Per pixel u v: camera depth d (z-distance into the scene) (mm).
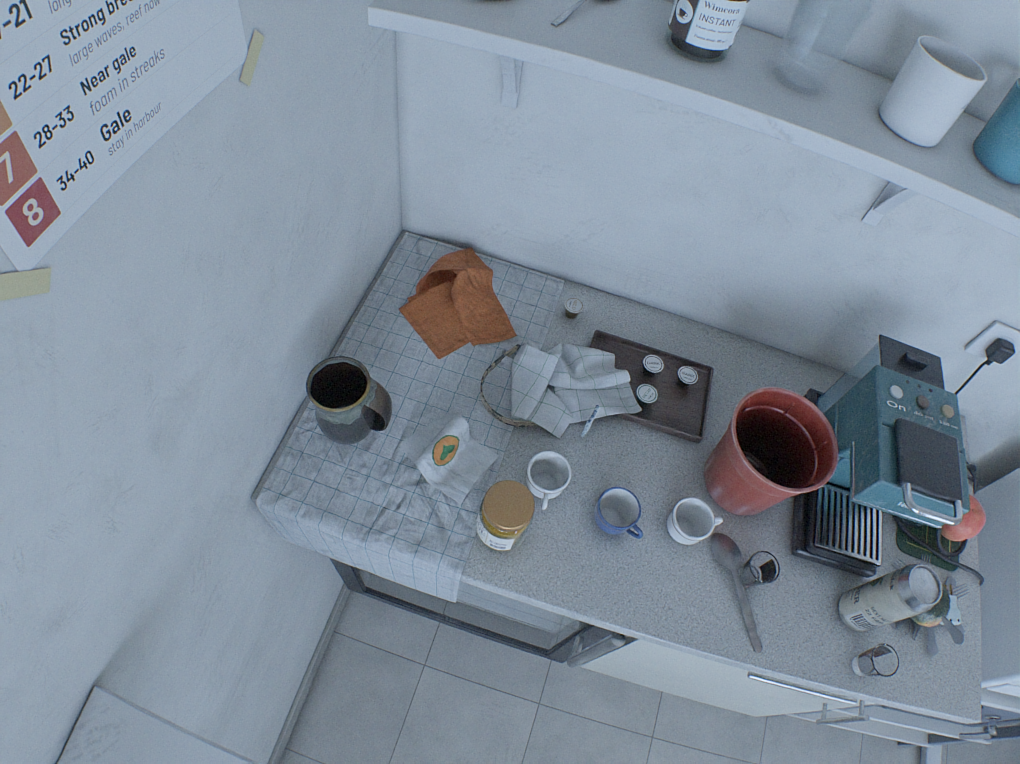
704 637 808
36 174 340
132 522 571
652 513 898
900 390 770
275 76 570
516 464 916
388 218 1048
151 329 518
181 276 538
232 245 605
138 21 374
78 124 360
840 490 884
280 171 648
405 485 879
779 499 824
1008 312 844
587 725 1535
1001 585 965
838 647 814
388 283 1069
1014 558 956
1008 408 1007
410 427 927
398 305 1046
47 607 466
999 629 931
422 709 1516
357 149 825
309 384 807
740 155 804
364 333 1009
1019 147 525
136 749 532
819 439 837
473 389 975
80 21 327
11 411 380
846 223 832
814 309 988
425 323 1026
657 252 1001
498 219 1051
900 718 1268
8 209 328
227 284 621
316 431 907
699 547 877
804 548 859
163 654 703
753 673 882
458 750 1471
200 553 738
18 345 371
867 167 555
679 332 1084
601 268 1072
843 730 1570
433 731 1490
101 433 489
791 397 847
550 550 852
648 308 1106
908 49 607
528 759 1476
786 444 899
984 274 808
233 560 846
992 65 580
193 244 540
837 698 870
